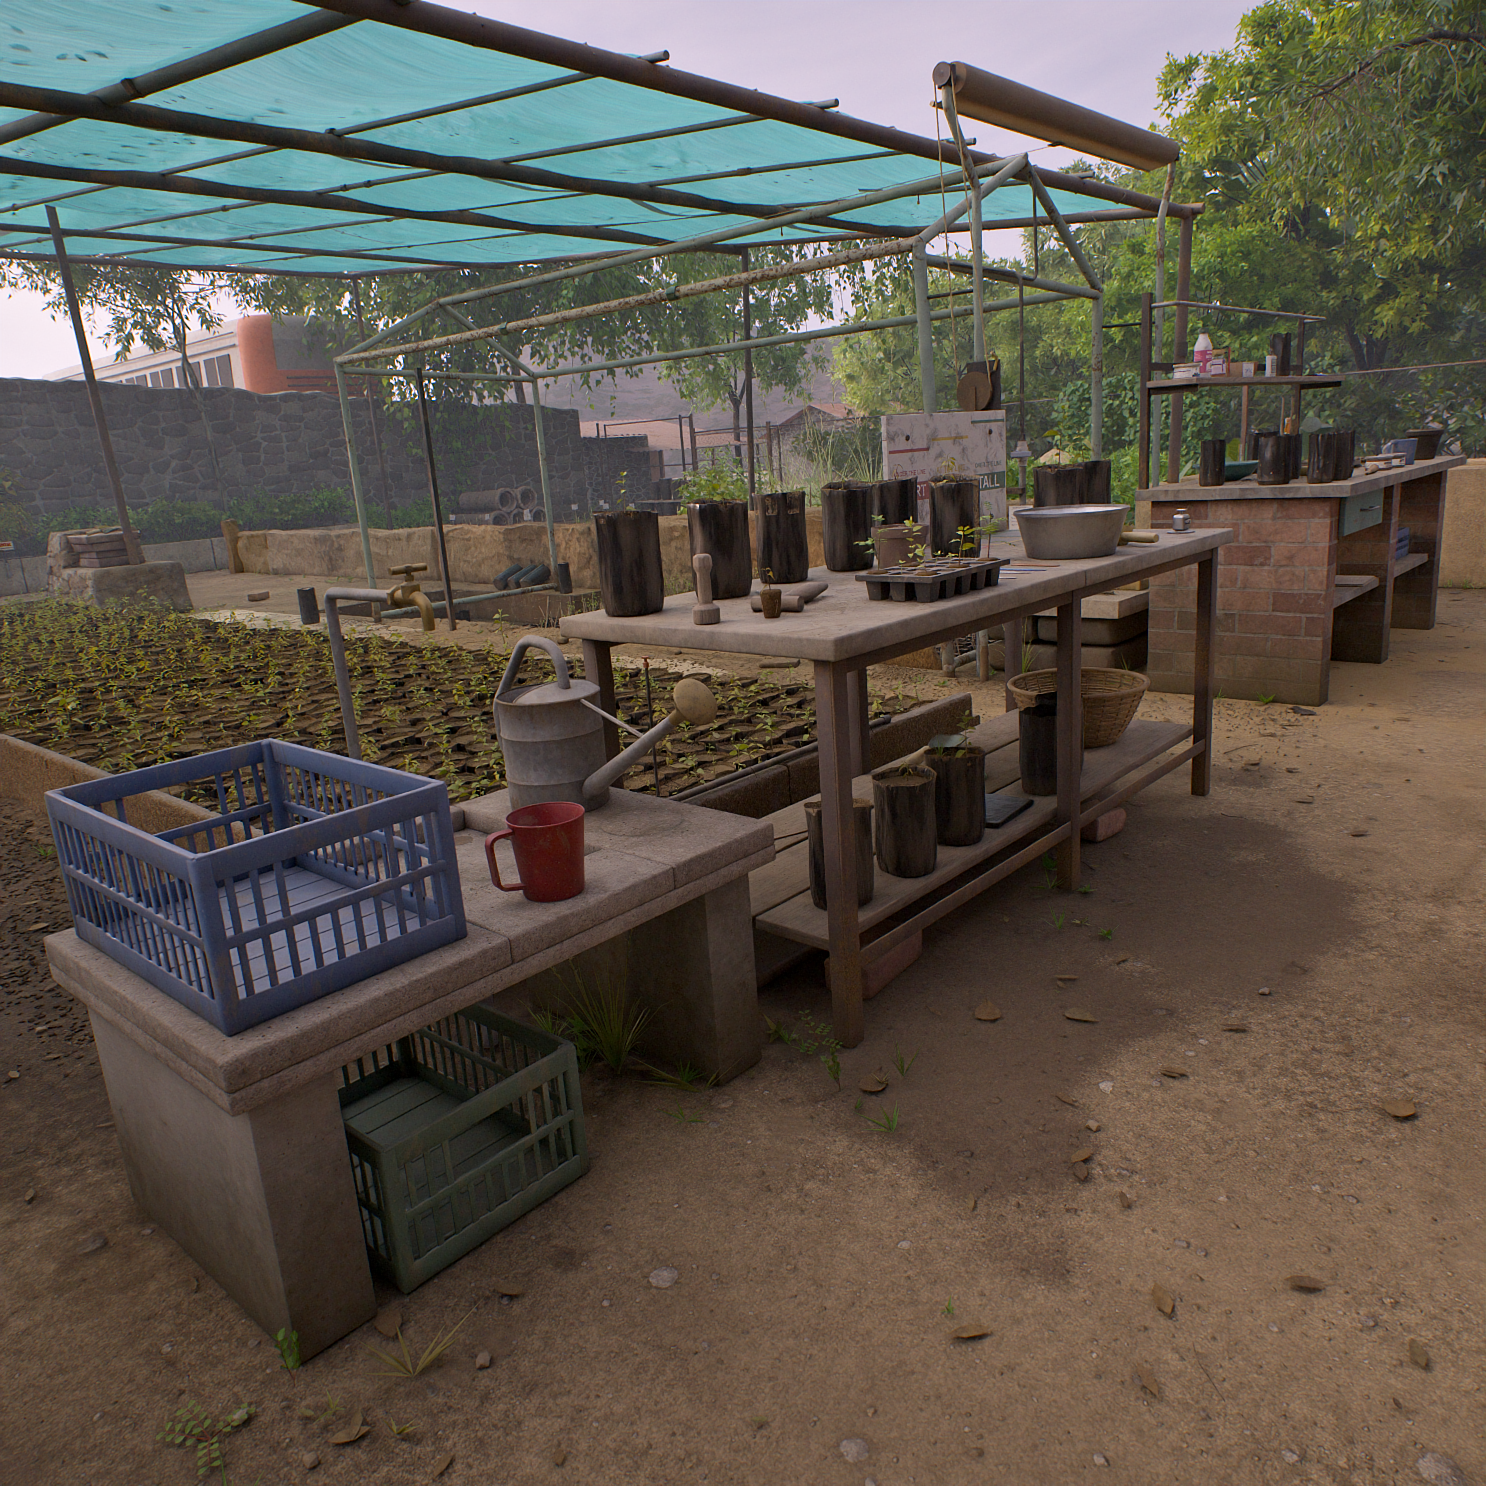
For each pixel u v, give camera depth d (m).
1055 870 2.805
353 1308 1.449
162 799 3.132
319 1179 1.390
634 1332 1.422
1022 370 4.581
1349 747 3.633
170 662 5.848
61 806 1.522
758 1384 1.330
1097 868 2.796
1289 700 4.210
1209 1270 1.460
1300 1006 2.084
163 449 15.047
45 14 3.277
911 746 3.472
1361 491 3.981
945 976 2.295
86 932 1.583
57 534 9.892
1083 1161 1.691
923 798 2.235
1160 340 5.904
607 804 2.065
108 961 1.531
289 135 5.031
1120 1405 1.269
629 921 1.680
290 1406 1.348
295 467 16.400
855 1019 2.036
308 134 5.098
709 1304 1.459
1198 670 3.171
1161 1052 1.965
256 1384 1.385
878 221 7.925
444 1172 1.752
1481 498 6.310
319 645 5.990
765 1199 1.652
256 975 1.440
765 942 2.434
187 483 15.337
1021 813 2.613
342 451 16.908
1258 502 4.120
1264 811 3.109
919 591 2.115
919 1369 1.336
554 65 3.802
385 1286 1.531
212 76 4.153
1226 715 4.116
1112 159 5.499
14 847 3.588
